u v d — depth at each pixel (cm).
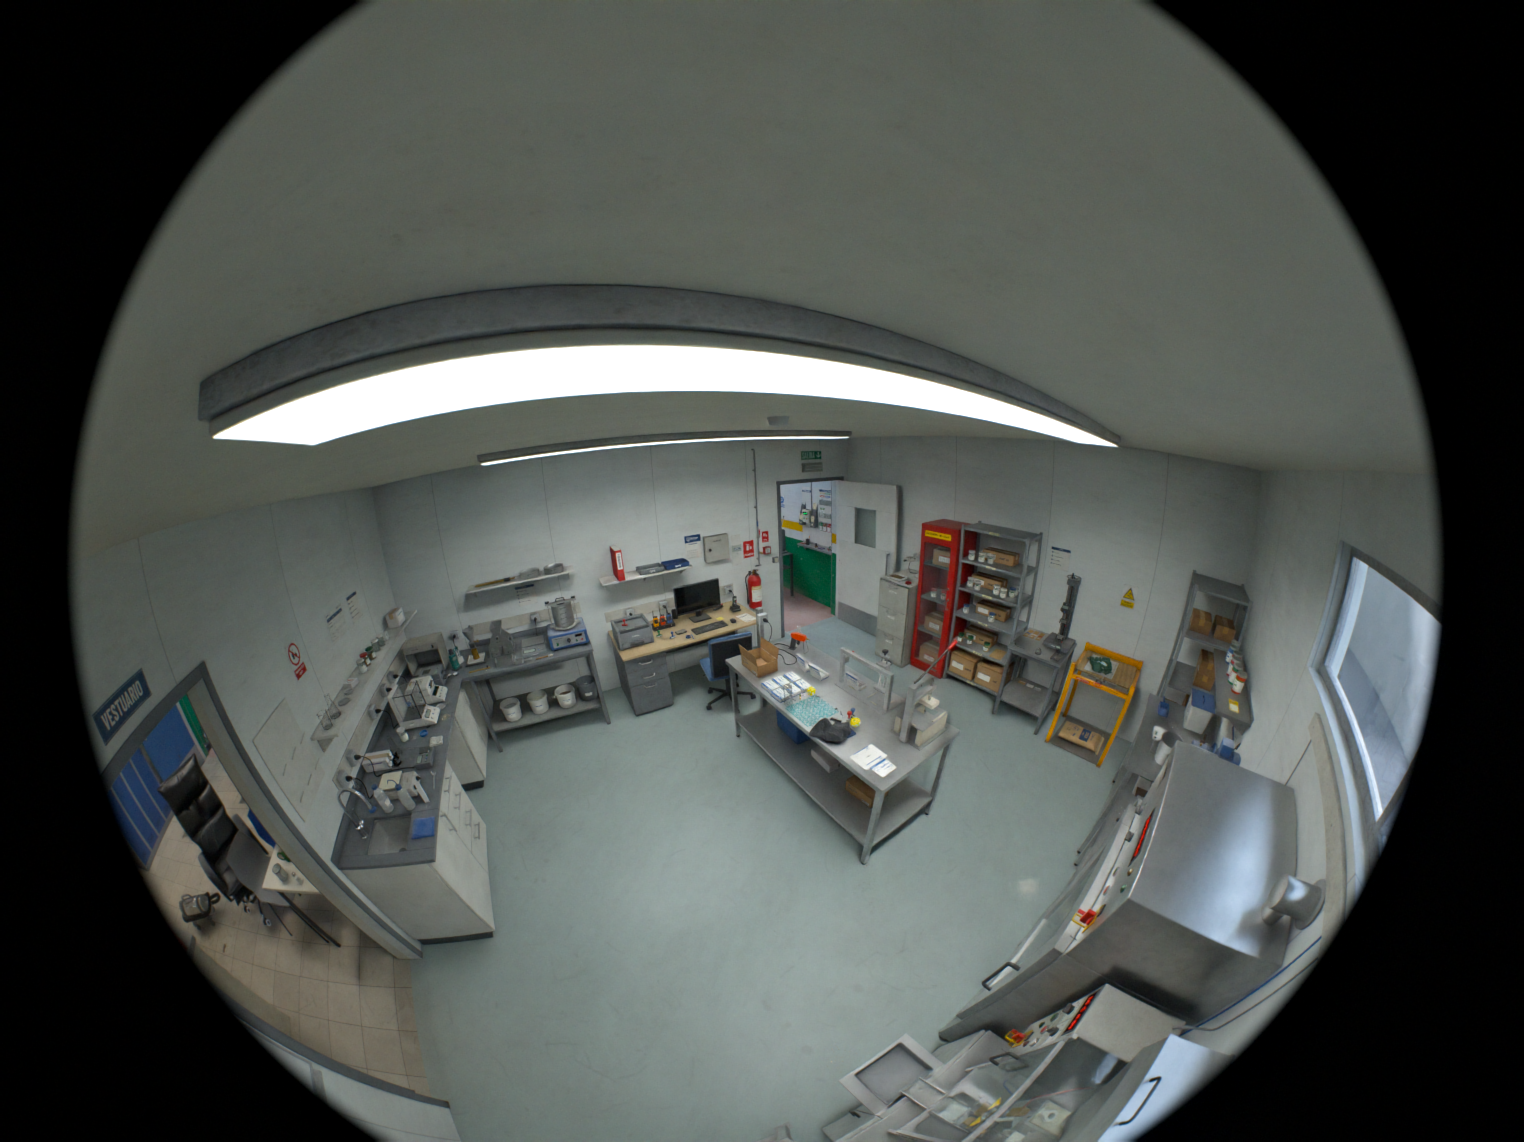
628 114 9.1
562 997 108.5
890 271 28.0
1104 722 272.8
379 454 92.1
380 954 81.3
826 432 328.7
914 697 204.8
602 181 14.0
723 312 34.3
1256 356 14.9
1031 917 135.5
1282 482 80.8
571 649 340.2
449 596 318.0
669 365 41.5
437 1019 60.9
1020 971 57.0
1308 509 49.9
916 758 200.1
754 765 313.3
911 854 209.2
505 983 105.6
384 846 117.4
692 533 446.1
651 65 6.3
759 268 28.5
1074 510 288.3
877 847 220.2
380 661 197.0
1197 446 109.8
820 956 146.8
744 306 35.2
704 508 447.0
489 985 100.1
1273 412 25.1
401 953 88.5
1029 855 180.7
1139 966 25.1
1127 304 21.4
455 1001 79.2
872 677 434.8
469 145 7.5
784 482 494.2
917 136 10.5
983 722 330.8
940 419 186.3
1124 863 54.7
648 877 203.5
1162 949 22.4
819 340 40.8
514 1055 61.1
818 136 11.6
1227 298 10.7
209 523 51.6
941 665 408.9
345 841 97.5
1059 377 58.4
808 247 24.6
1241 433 51.1
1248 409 31.5
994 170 11.6
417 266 15.4
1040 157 9.1
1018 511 341.7
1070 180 9.8
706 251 24.7
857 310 39.2
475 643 338.6
